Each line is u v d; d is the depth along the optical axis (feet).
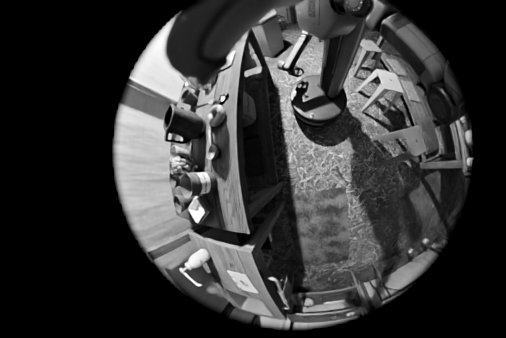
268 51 4.225
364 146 3.524
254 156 3.203
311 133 3.852
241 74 1.479
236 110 1.320
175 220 1.322
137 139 0.802
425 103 2.574
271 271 3.337
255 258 1.148
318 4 0.547
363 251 2.958
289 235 3.504
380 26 0.372
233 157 1.235
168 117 0.900
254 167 3.162
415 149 1.942
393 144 3.342
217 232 2.380
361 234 3.112
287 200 3.670
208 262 1.177
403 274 1.652
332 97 2.926
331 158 3.650
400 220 2.873
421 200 2.765
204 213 1.039
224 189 1.206
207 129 1.359
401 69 2.879
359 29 0.883
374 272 2.584
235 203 1.164
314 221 3.443
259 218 3.024
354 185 3.420
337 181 3.527
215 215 1.184
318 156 3.722
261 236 1.564
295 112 3.413
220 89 1.430
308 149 3.800
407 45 0.300
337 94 2.842
